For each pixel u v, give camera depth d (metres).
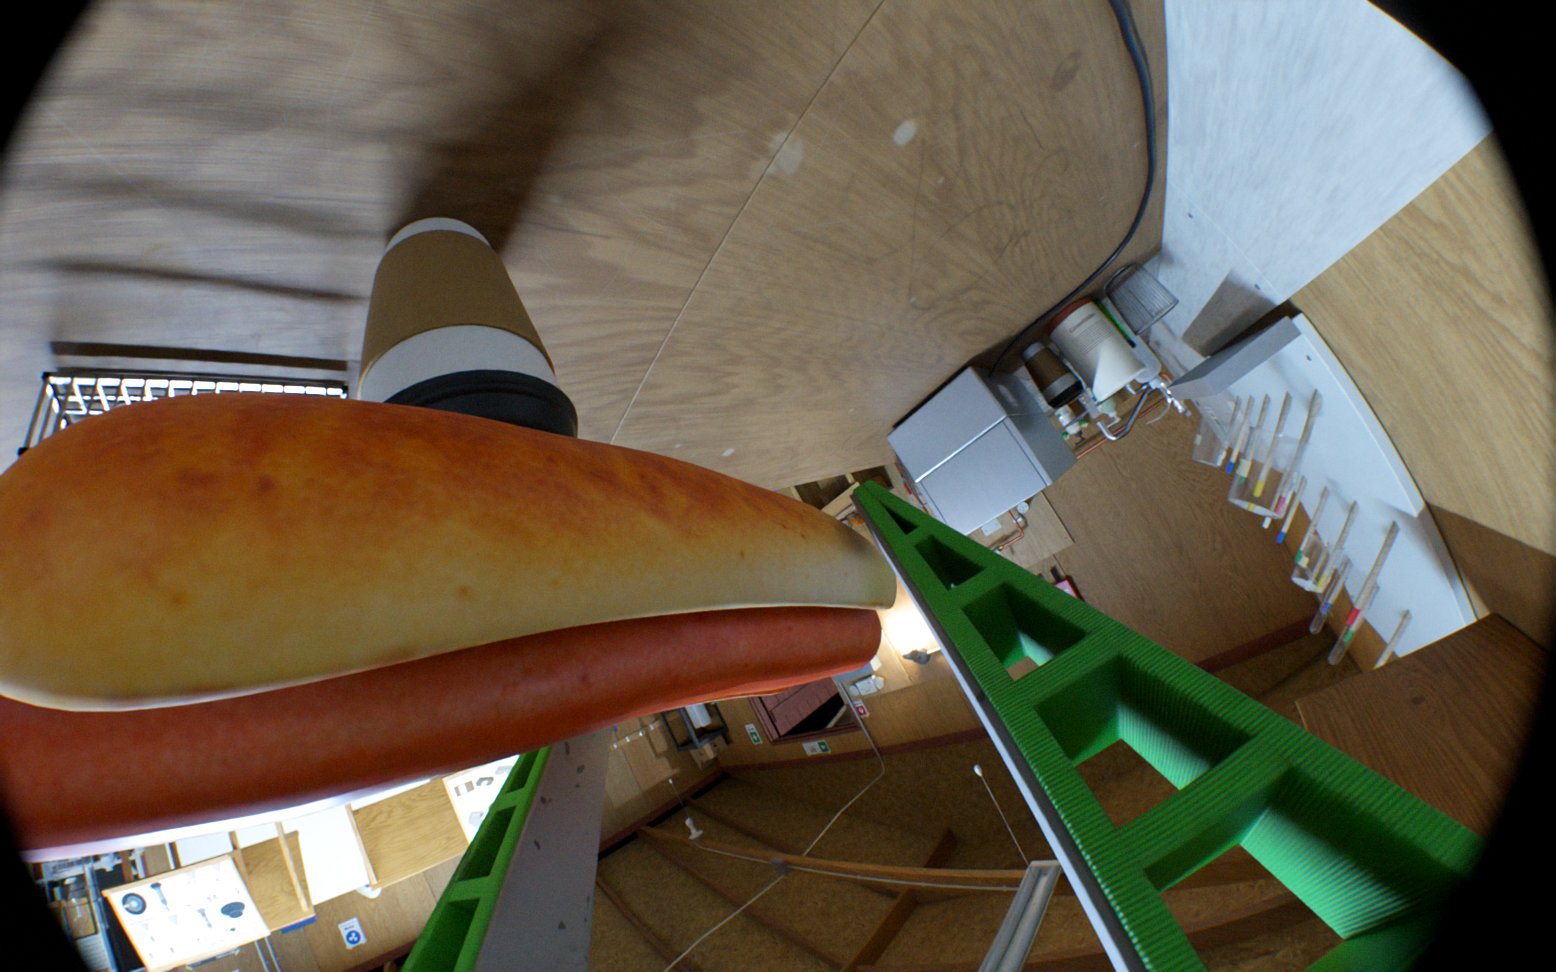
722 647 0.059
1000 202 0.281
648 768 4.055
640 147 0.151
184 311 0.098
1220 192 0.270
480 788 1.372
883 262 0.292
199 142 0.068
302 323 0.133
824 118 0.172
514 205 0.147
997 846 2.141
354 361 0.162
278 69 0.068
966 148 0.220
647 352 0.265
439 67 0.094
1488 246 0.070
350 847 1.380
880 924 1.987
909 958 1.684
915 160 0.216
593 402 0.282
